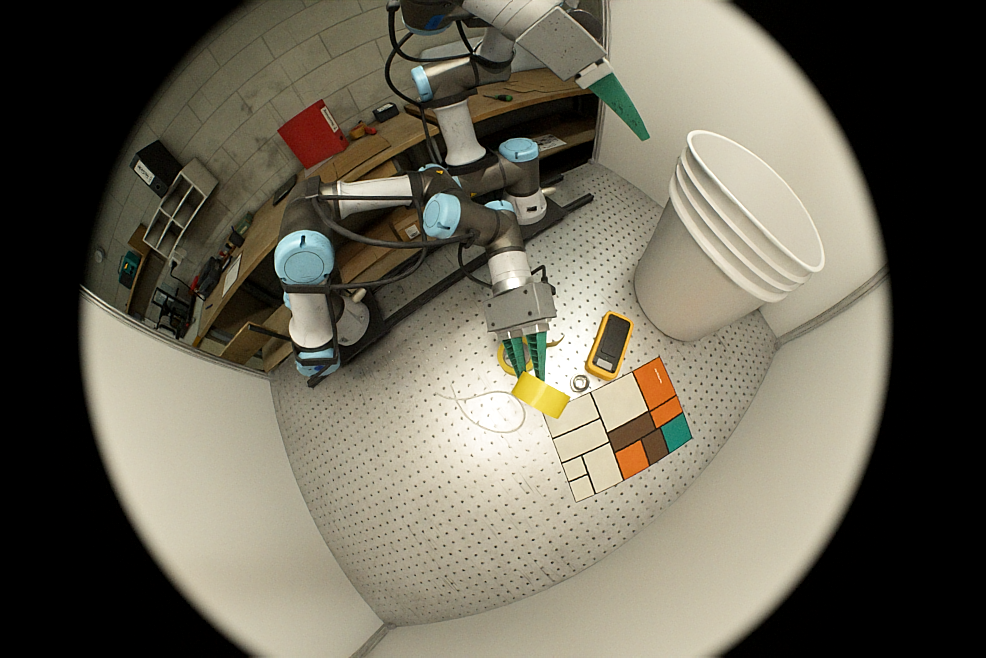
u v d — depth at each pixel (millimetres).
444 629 252
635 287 512
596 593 223
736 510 169
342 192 276
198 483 186
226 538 162
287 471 471
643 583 183
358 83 770
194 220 648
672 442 382
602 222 605
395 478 457
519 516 391
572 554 336
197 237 728
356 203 298
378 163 785
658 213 590
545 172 1827
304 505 440
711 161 264
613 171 679
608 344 457
